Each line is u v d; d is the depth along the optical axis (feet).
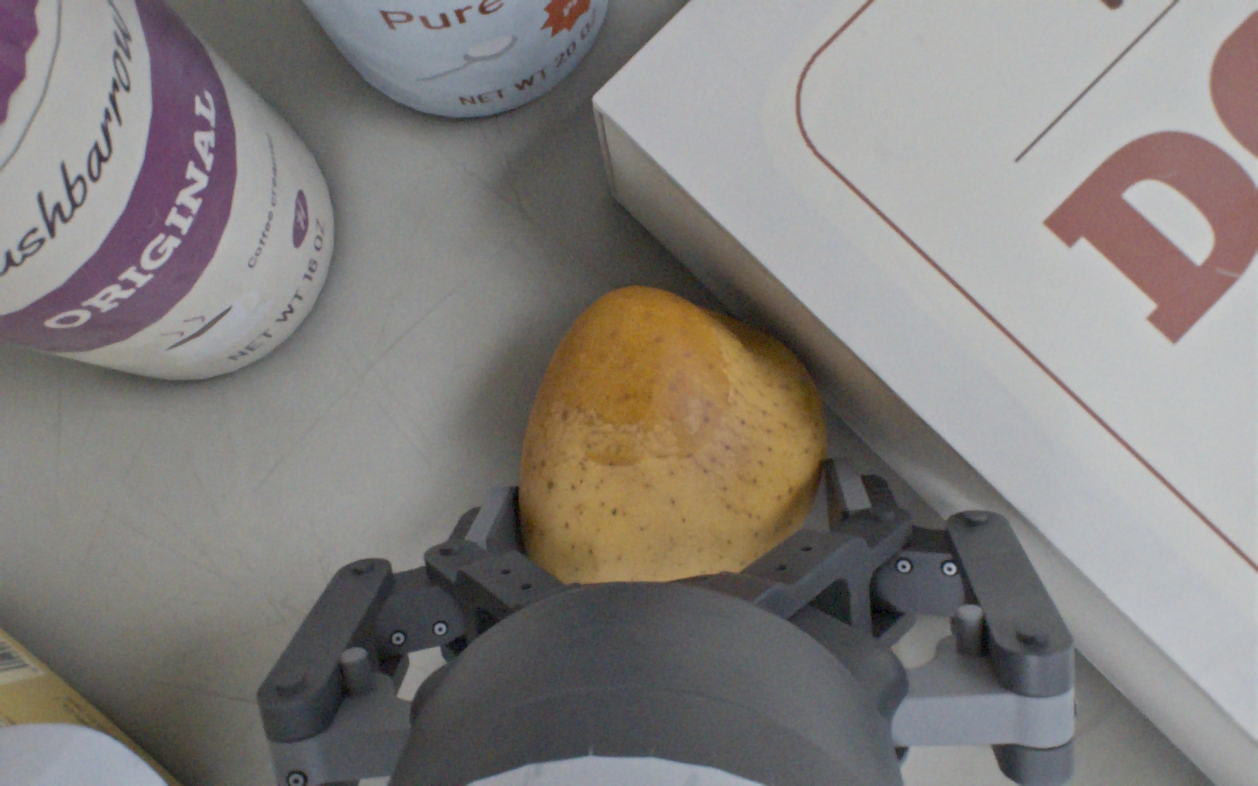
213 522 1.028
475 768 0.391
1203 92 0.769
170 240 0.743
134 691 1.017
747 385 0.837
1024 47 0.780
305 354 1.039
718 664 0.441
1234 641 0.733
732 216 0.779
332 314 1.042
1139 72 0.773
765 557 0.672
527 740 0.395
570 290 1.031
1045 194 0.769
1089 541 0.744
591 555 0.827
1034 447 0.752
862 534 0.726
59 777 0.365
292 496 1.027
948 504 0.920
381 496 1.022
